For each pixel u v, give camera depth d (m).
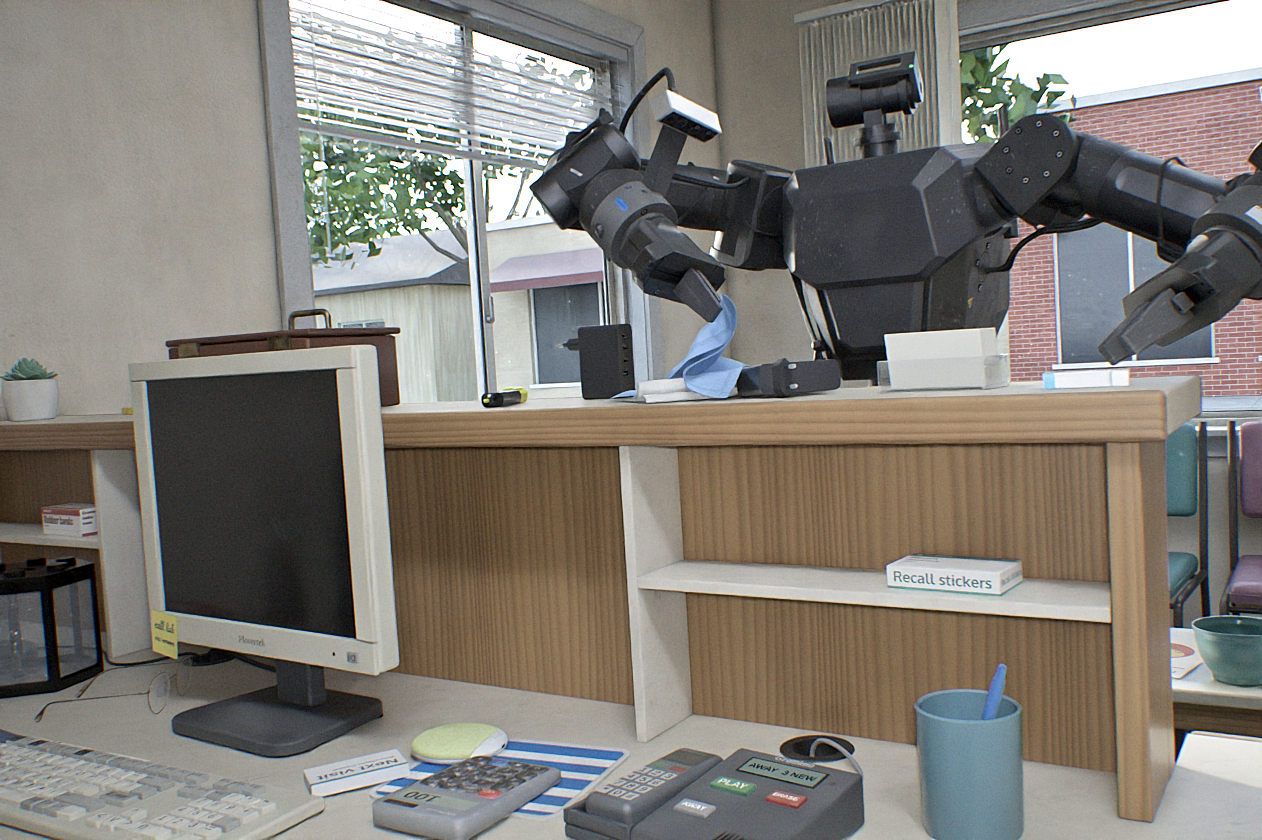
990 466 1.007
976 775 0.836
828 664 1.107
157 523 1.312
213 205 2.285
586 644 1.263
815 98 3.789
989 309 1.550
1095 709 0.976
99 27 2.083
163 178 2.189
